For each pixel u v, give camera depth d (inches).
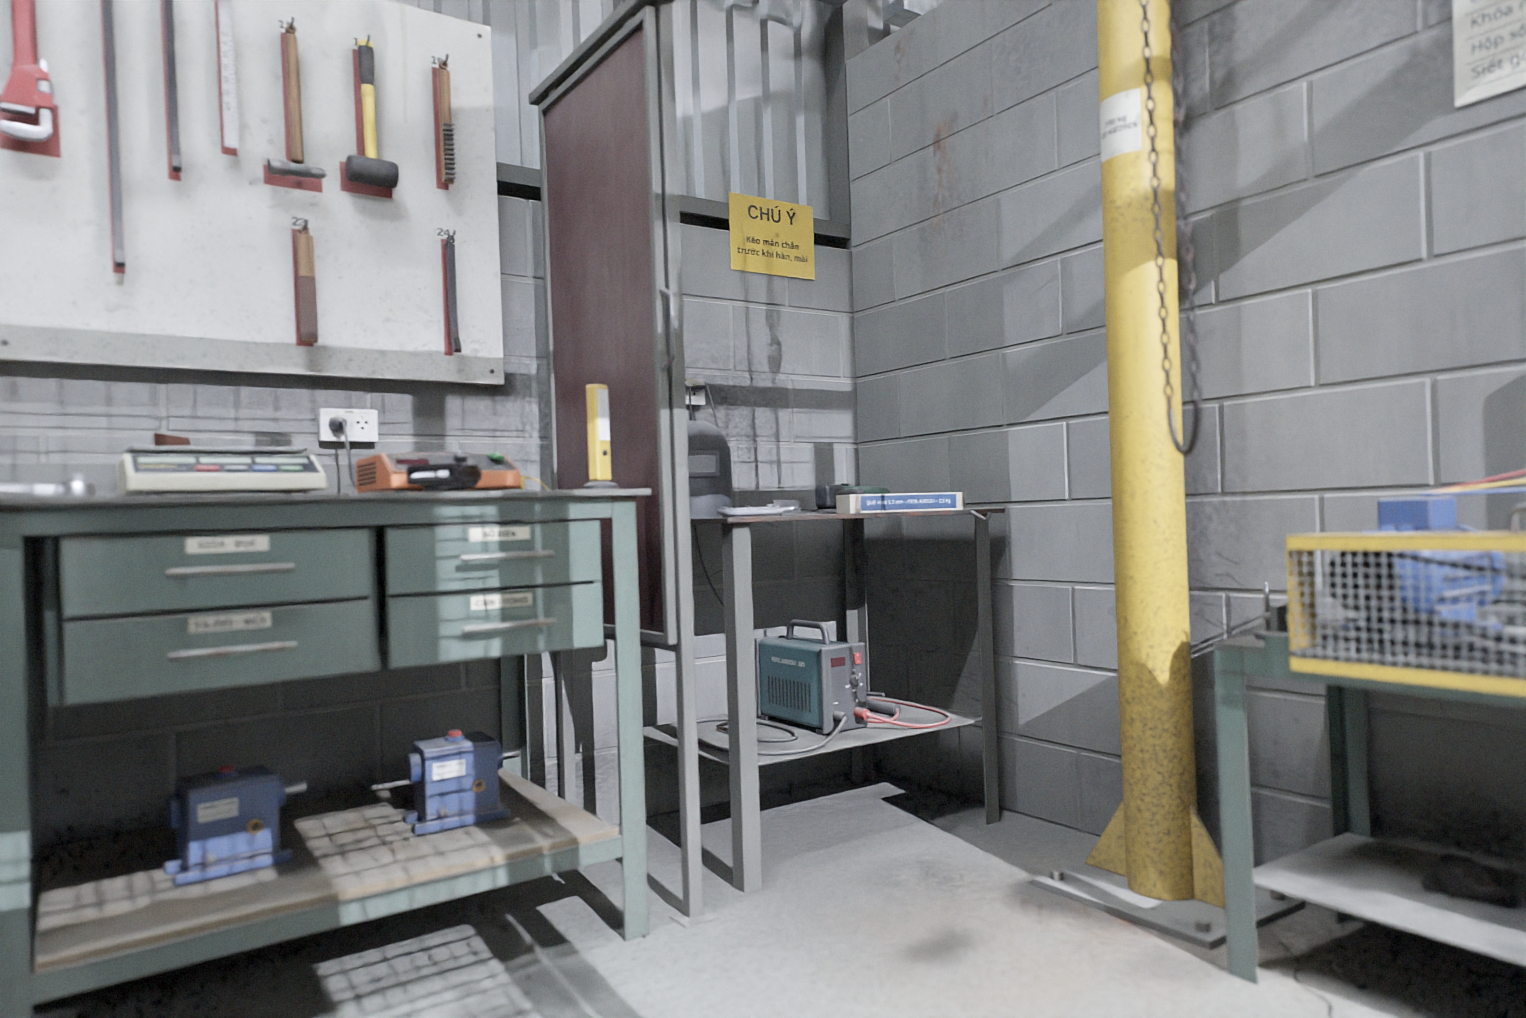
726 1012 65.03
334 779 89.80
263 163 85.61
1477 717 70.78
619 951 74.73
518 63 106.13
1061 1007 64.39
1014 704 104.87
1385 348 74.77
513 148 104.67
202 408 84.75
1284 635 67.42
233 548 62.15
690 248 111.55
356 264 89.53
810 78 126.60
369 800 86.88
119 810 81.06
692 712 80.29
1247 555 83.68
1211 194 85.62
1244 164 83.23
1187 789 79.69
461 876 69.59
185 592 60.72
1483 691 55.73
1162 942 73.45
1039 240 100.50
